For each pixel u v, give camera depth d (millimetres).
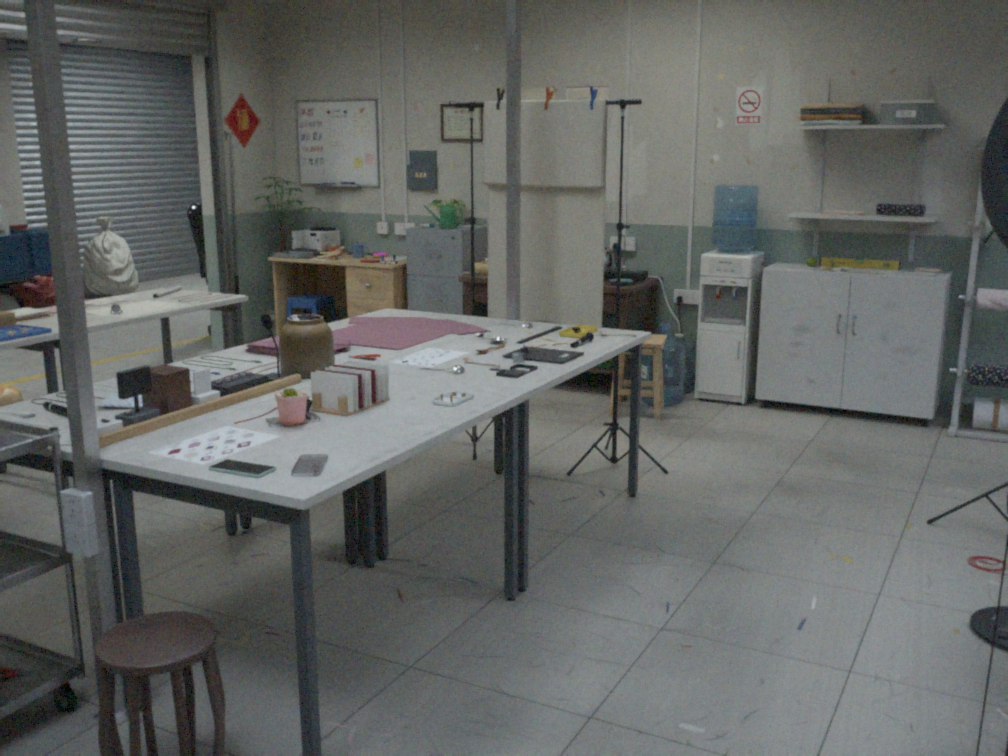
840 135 5869
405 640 3279
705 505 4486
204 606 3521
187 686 2544
